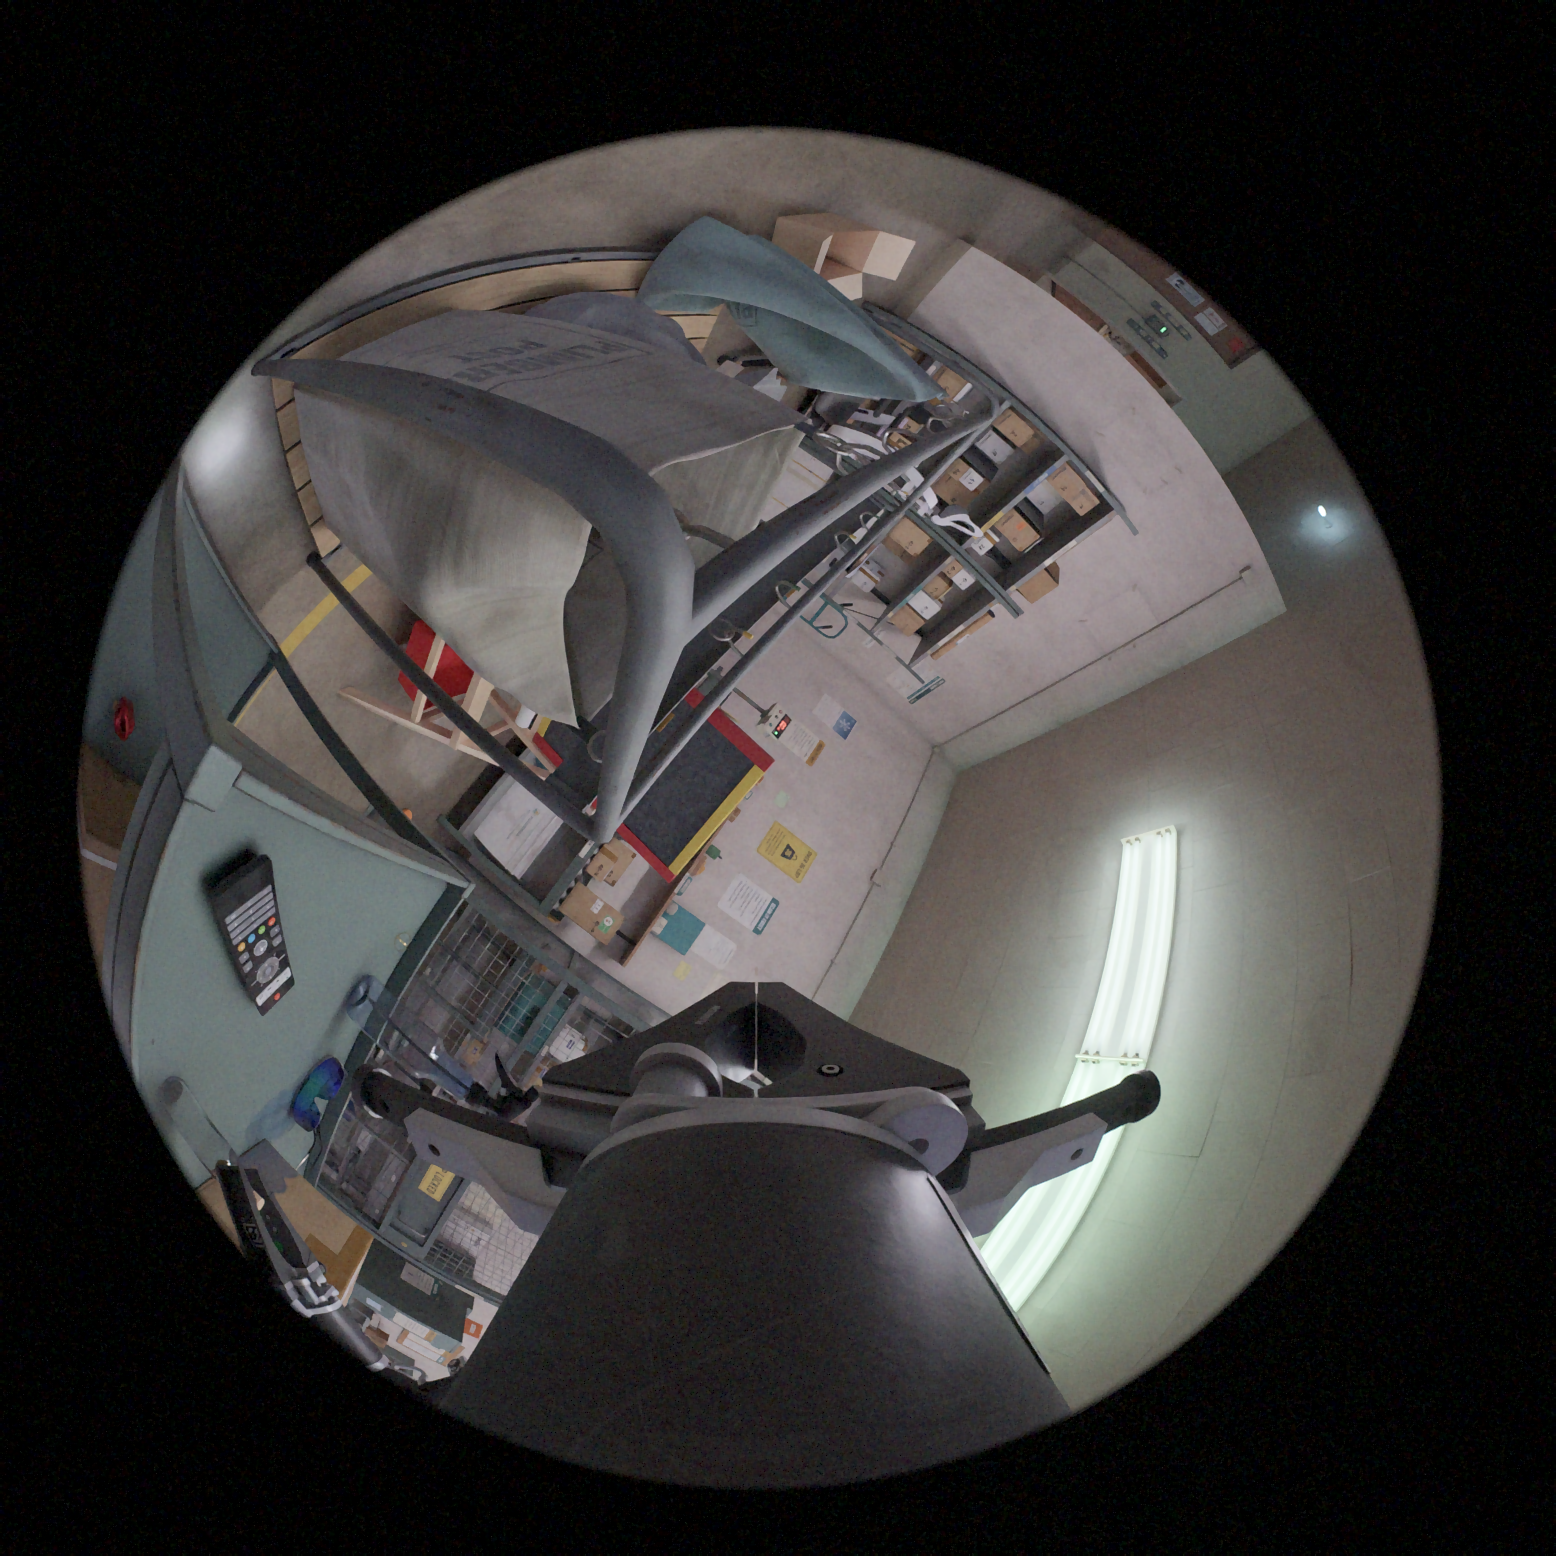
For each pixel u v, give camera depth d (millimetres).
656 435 243
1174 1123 764
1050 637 2631
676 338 455
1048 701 3056
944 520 1346
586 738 536
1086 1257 605
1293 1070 383
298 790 143
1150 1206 575
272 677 521
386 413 160
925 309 1149
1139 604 1950
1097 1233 666
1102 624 2265
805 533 224
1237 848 1164
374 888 298
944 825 3942
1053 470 1402
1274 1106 378
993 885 2820
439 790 1789
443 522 230
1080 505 1499
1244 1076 598
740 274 383
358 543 387
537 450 101
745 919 3108
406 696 1145
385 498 238
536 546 258
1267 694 1175
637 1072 65
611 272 357
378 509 250
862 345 495
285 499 279
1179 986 1153
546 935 2302
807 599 765
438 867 389
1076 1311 398
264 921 132
